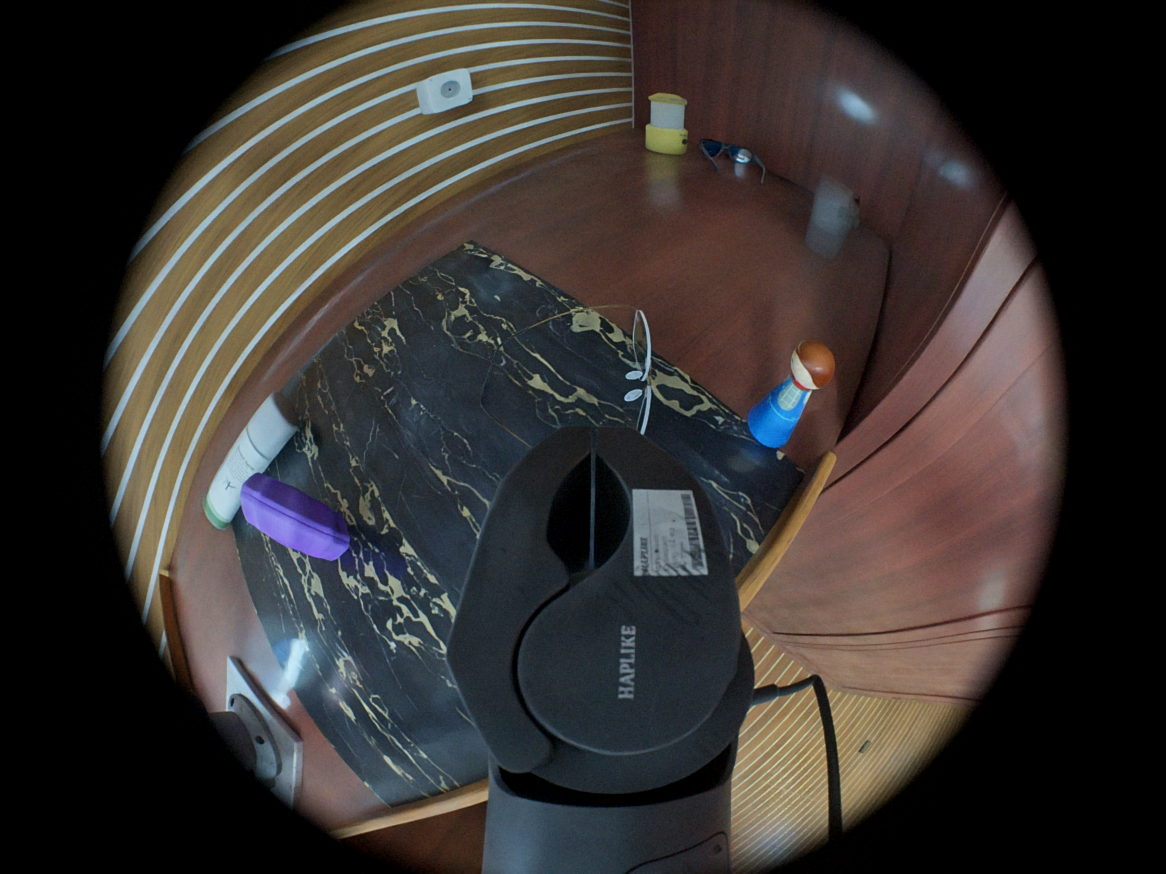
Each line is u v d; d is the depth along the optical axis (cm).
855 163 36.9
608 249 36.8
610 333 29.9
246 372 32.0
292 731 10.2
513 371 28.3
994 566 9.0
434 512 22.8
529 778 6.0
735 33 25.7
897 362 18.2
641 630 6.1
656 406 26.1
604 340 29.5
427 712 15.3
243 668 12.5
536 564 7.6
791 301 32.3
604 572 7.4
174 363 16.5
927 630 19.7
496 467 24.3
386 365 29.8
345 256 39.7
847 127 30.5
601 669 5.4
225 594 16.9
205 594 15.7
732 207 43.5
